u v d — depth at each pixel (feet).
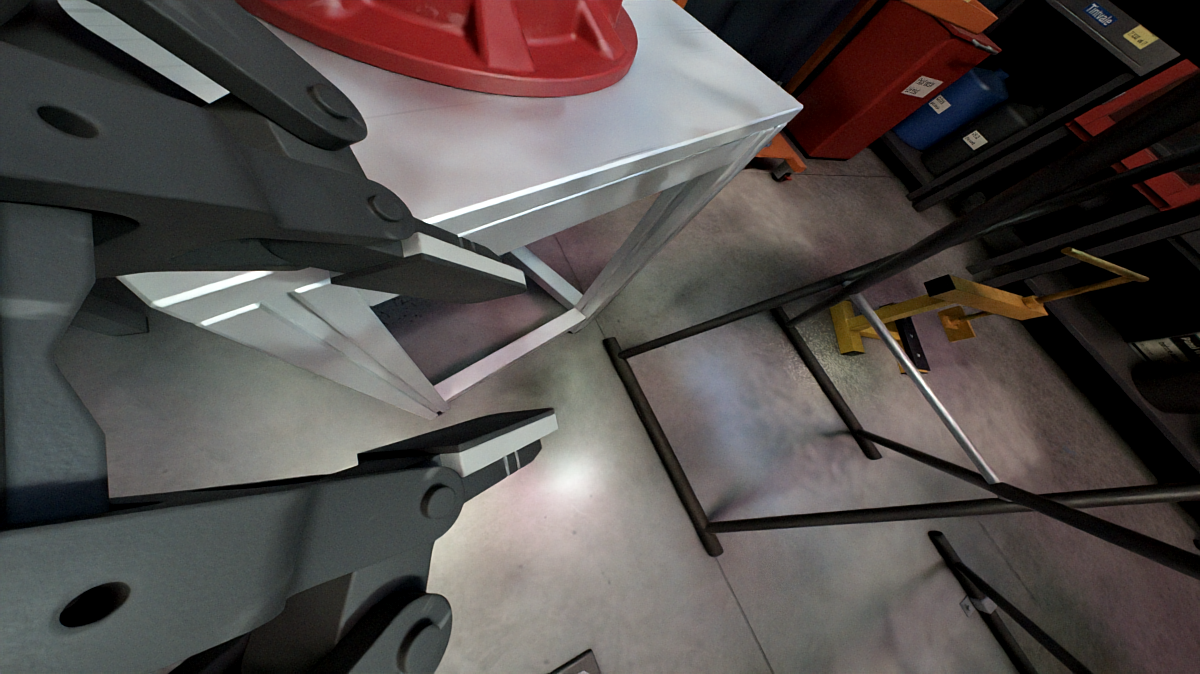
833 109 4.689
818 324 3.664
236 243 0.171
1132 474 4.437
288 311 0.415
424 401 1.491
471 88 0.501
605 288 1.861
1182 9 0.500
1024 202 0.869
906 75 3.998
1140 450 4.769
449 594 1.783
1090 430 4.560
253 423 1.817
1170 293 4.923
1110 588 3.408
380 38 0.445
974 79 5.036
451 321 2.392
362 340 0.557
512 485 2.088
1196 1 0.486
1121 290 5.261
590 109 0.581
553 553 2.008
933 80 4.204
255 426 1.815
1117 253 5.194
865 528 2.776
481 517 1.969
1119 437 4.732
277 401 1.890
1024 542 3.290
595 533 2.124
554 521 2.080
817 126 4.917
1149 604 3.494
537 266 2.286
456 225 0.429
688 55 0.792
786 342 3.389
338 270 0.210
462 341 2.358
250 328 0.370
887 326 4.014
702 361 2.954
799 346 3.324
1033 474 3.774
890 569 2.692
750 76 0.857
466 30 0.498
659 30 0.799
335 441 1.898
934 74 4.102
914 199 5.813
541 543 2.010
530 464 2.170
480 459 0.199
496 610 1.817
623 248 1.535
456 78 0.483
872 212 5.179
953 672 2.501
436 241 0.215
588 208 0.648
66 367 1.678
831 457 2.969
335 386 2.007
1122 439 4.735
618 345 2.640
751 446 2.754
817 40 4.496
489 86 0.503
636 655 1.931
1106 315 5.037
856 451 3.089
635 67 0.690
